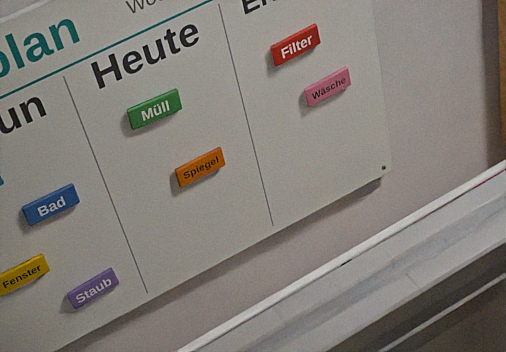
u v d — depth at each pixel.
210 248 1.096
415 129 1.172
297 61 1.013
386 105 1.128
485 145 1.249
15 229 0.959
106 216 1.003
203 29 0.938
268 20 0.968
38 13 0.850
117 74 0.920
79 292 1.031
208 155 1.015
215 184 1.050
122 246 1.034
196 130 0.999
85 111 0.925
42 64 0.878
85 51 0.891
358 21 1.023
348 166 1.130
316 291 0.455
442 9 1.090
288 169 1.088
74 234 0.996
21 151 0.915
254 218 1.104
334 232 1.202
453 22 1.109
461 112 1.195
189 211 1.052
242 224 1.100
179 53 0.940
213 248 1.099
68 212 0.978
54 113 0.910
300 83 1.031
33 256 0.986
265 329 0.444
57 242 0.991
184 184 1.020
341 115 1.083
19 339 1.036
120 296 1.071
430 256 0.468
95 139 0.947
